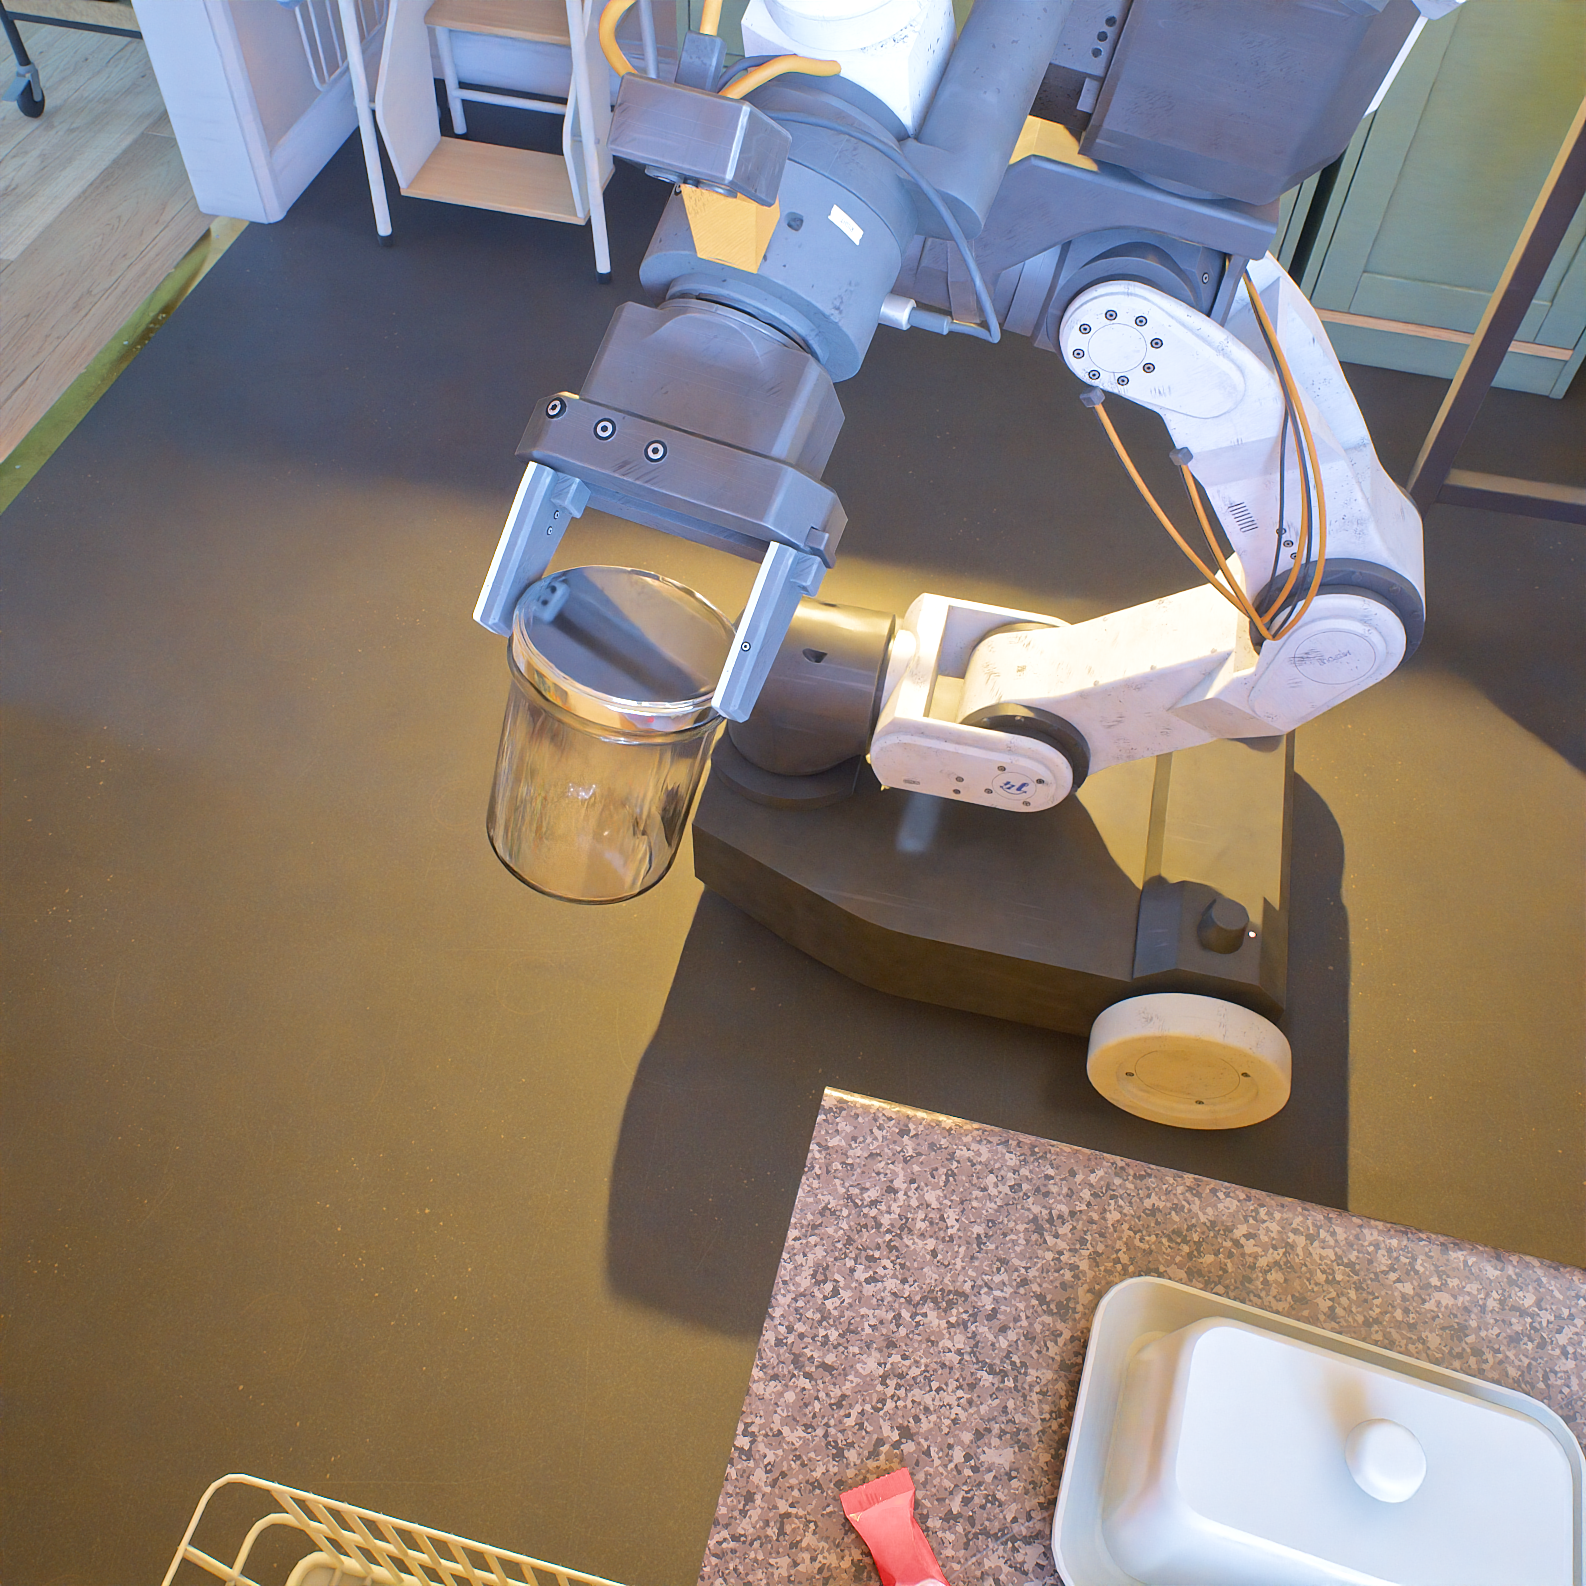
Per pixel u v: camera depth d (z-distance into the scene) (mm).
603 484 526
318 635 1951
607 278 2434
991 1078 1585
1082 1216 558
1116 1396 512
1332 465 1146
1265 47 856
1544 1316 539
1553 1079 1600
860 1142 573
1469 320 2250
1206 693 1339
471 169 2464
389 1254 1454
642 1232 1473
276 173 2494
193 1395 1369
